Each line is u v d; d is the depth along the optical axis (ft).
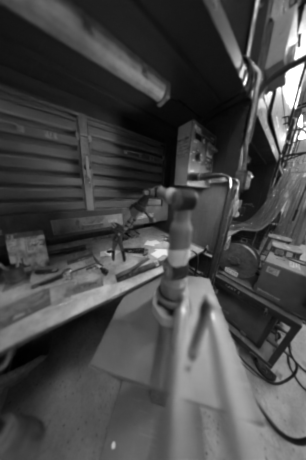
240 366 0.897
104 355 0.950
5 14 0.846
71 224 2.117
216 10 0.854
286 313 2.029
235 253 2.821
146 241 3.113
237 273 2.833
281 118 2.962
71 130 1.817
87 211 2.244
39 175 1.719
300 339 3.105
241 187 1.904
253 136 2.669
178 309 0.523
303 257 7.789
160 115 2.144
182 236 0.991
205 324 0.630
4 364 0.778
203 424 1.870
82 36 0.886
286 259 2.344
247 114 1.705
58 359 2.617
